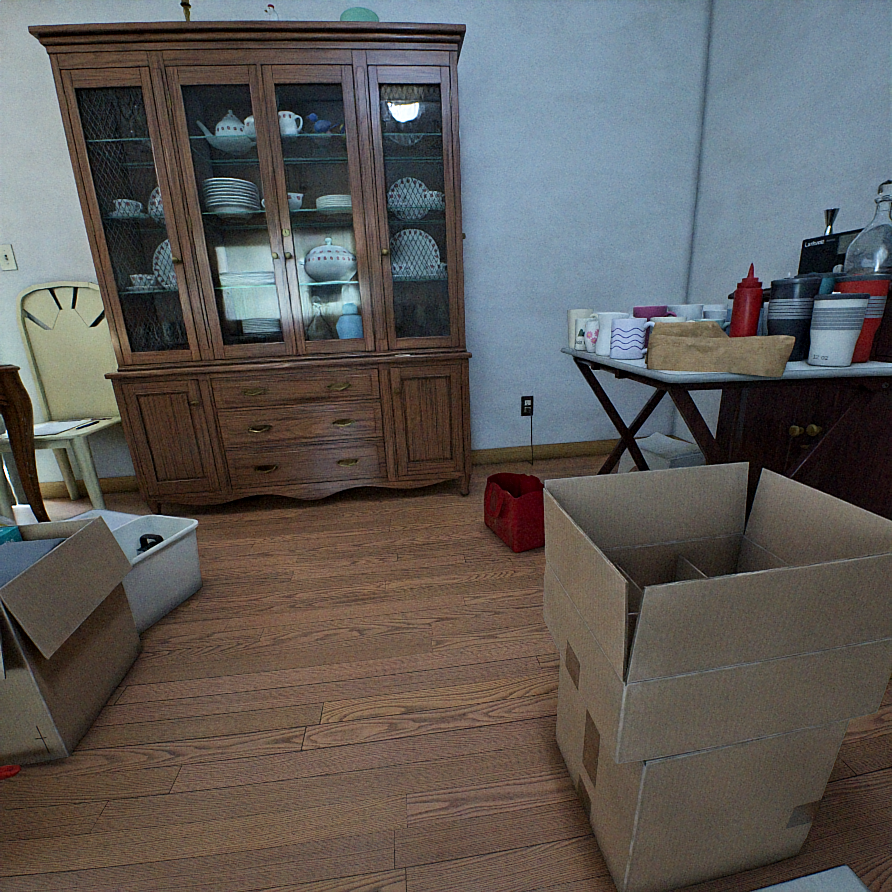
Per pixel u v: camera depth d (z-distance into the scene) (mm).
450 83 1616
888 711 854
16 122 1763
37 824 712
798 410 1262
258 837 695
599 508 722
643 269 2285
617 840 596
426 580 1399
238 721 914
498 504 1559
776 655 484
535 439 2486
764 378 765
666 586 419
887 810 679
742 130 1872
